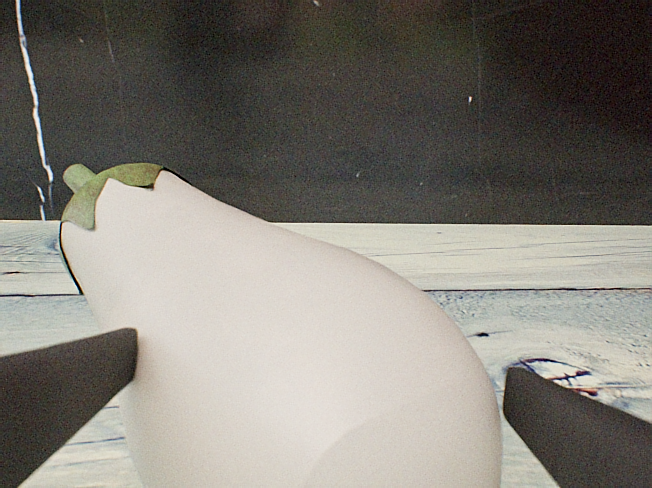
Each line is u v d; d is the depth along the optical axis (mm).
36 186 471
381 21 442
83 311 365
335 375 88
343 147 488
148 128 460
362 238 495
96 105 446
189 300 108
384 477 83
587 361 350
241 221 138
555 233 534
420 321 101
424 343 97
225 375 91
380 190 512
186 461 90
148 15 420
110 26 420
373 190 511
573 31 464
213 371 93
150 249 133
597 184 537
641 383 334
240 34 434
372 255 466
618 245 517
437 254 476
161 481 96
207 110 458
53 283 394
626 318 400
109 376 96
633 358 357
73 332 343
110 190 162
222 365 93
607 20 464
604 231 546
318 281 103
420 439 86
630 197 548
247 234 126
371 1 434
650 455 64
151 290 120
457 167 510
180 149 471
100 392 93
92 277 149
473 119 490
